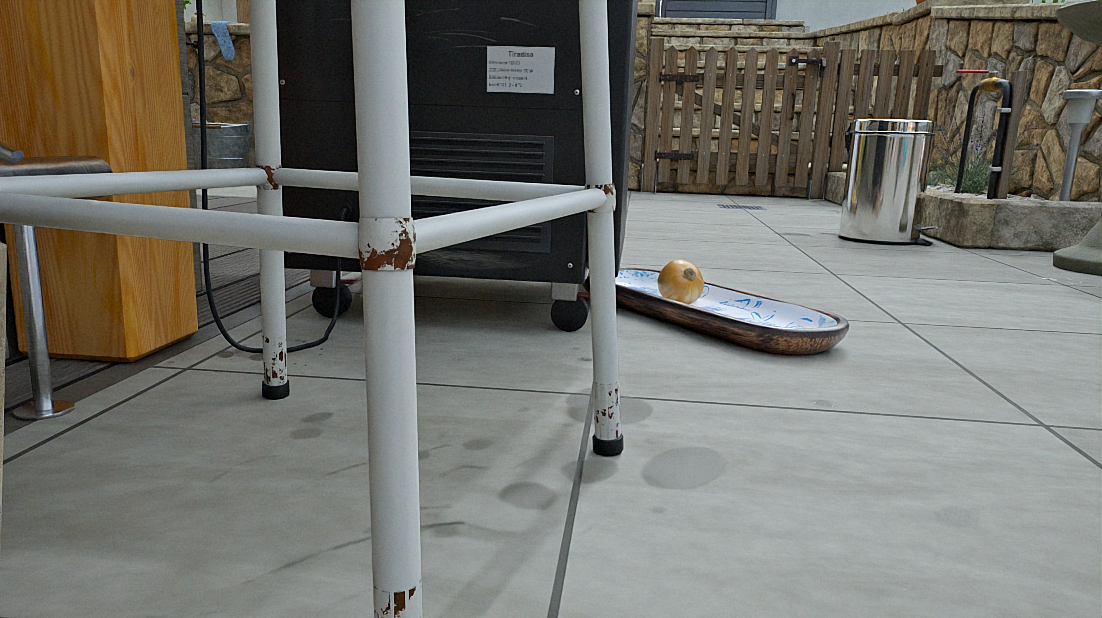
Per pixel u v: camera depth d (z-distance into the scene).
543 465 0.672
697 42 6.465
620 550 0.540
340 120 1.053
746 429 0.773
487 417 0.779
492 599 0.479
